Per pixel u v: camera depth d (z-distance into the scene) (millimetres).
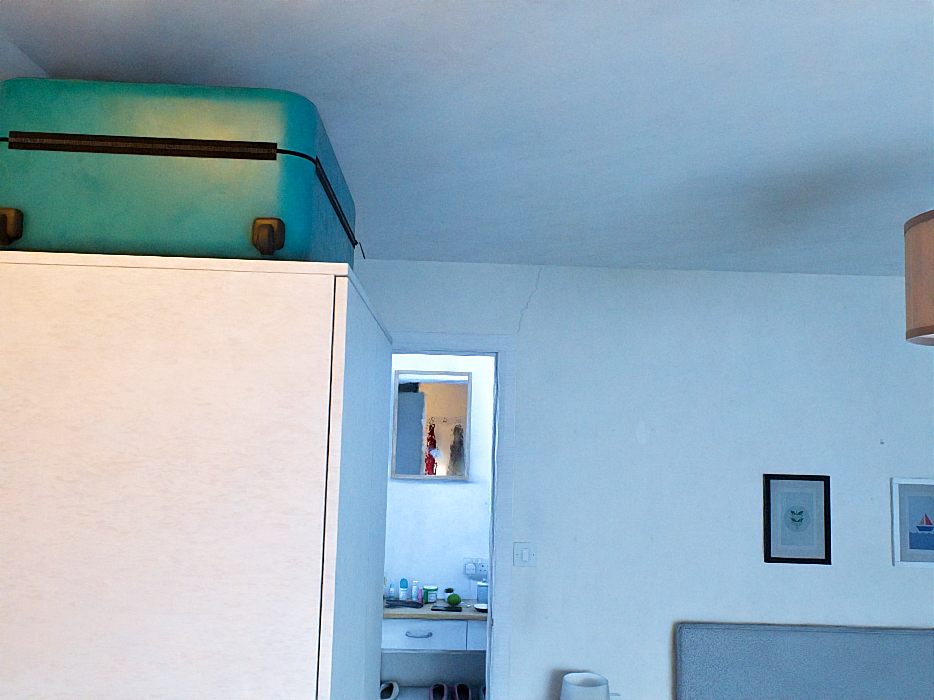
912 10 1105
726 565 2890
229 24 1193
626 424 2923
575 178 1894
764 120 1507
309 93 1438
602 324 2952
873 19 1130
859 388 2960
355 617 1268
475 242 2613
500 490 2876
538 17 1144
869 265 2813
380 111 1512
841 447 2939
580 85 1370
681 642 2783
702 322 2964
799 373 2958
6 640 974
